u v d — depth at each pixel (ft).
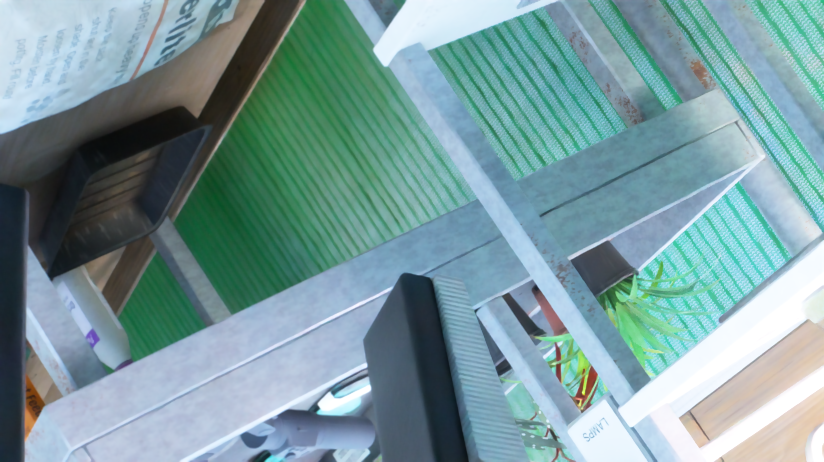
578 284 5.409
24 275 0.273
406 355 0.315
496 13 5.710
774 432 7.326
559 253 5.420
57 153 7.914
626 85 6.676
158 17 6.580
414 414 0.307
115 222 9.070
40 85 6.429
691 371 5.110
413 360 0.311
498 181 5.412
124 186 8.853
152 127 8.217
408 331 0.316
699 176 6.484
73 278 9.342
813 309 4.980
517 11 5.832
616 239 7.426
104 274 9.921
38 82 6.399
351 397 6.377
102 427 4.839
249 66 9.385
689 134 6.549
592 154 6.251
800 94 6.315
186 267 9.531
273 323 5.277
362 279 5.515
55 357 5.001
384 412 0.318
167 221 9.585
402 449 0.308
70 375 4.996
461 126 5.426
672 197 6.368
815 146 6.312
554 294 5.398
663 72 7.152
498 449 0.301
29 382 9.997
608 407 5.429
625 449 5.458
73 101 6.770
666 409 5.385
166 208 9.047
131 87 7.798
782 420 7.265
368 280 5.525
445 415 0.303
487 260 5.808
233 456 6.263
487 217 5.883
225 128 9.805
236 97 9.591
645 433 5.380
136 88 7.845
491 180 5.399
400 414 0.312
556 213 6.049
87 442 4.802
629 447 5.441
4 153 7.521
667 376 5.189
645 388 5.278
